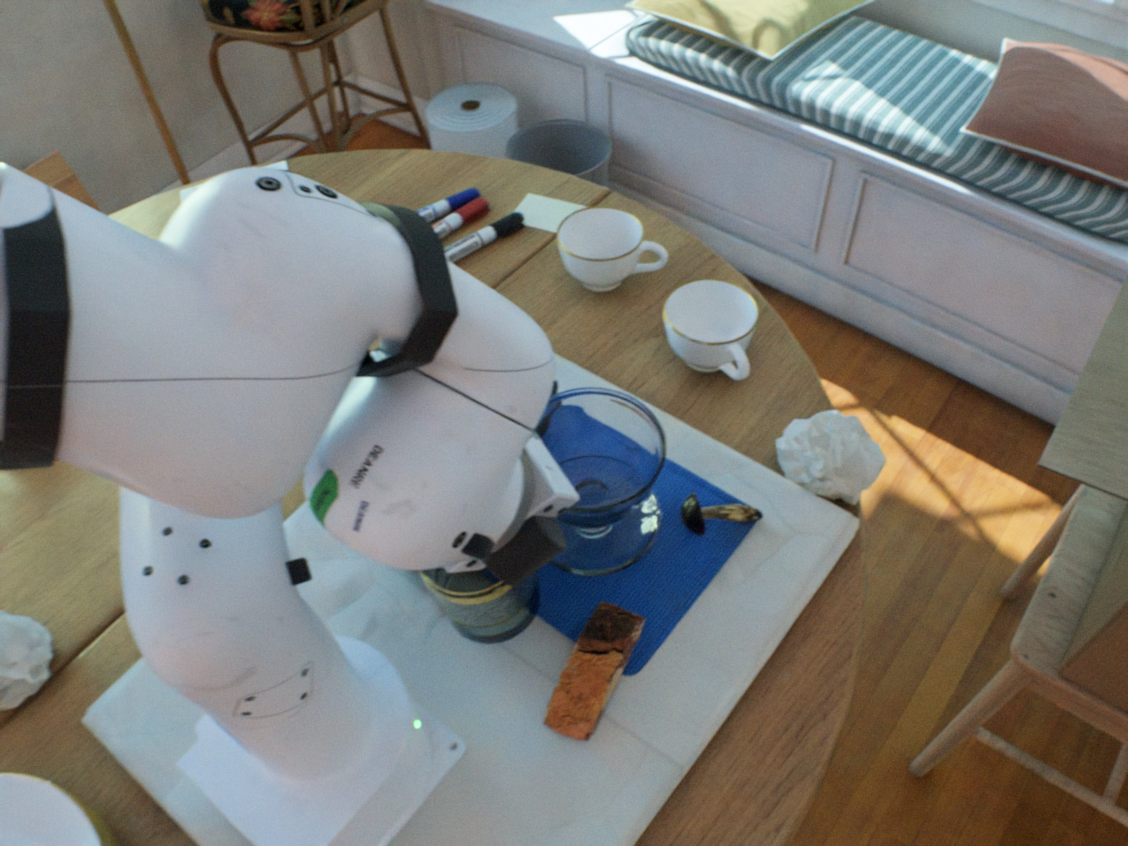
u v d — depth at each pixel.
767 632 0.638
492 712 0.608
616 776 0.578
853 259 1.806
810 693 0.630
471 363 0.326
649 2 1.738
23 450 0.236
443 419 0.334
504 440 0.350
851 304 1.873
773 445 0.768
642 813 0.562
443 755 0.585
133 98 1.957
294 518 0.713
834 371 1.832
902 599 1.507
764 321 0.861
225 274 0.259
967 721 1.119
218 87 1.962
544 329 0.864
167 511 0.375
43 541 0.732
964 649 1.444
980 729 1.152
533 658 0.632
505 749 0.592
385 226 0.298
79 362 0.231
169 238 0.268
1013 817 1.269
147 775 0.583
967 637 1.457
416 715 0.559
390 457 0.329
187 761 0.514
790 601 0.652
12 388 0.219
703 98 1.727
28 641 0.627
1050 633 0.971
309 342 0.275
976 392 1.786
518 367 0.341
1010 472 1.660
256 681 0.387
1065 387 1.665
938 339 1.780
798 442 0.707
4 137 1.757
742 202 1.896
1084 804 1.273
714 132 1.810
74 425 0.240
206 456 0.269
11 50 1.681
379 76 2.396
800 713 0.621
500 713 0.608
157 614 0.352
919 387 1.799
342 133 2.452
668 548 0.681
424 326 0.297
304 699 0.430
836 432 0.703
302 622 0.406
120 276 0.238
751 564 0.672
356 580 0.676
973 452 1.693
